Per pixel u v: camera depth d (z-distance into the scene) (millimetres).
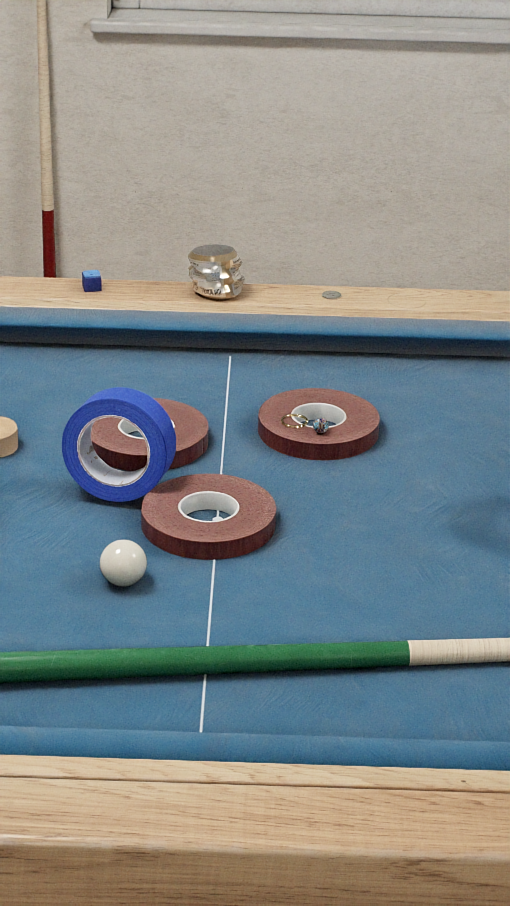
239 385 2080
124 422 1947
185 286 2245
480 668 1566
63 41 3119
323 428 1914
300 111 3173
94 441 1896
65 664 1520
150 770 1361
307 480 1873
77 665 1520
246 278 3339
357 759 1382
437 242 3294
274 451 1931
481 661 1567
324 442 1907
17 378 2084
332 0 3142
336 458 1916
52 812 1314
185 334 2144
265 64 3132
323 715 1498
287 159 3219
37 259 3330
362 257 3312
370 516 1807
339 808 1325
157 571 1701
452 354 2168
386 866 1288
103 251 3319
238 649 1541
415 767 1374
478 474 1894
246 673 1551
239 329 2139
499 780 1360
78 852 1288
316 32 3072
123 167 3234
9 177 3249
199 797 1333
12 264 3336
